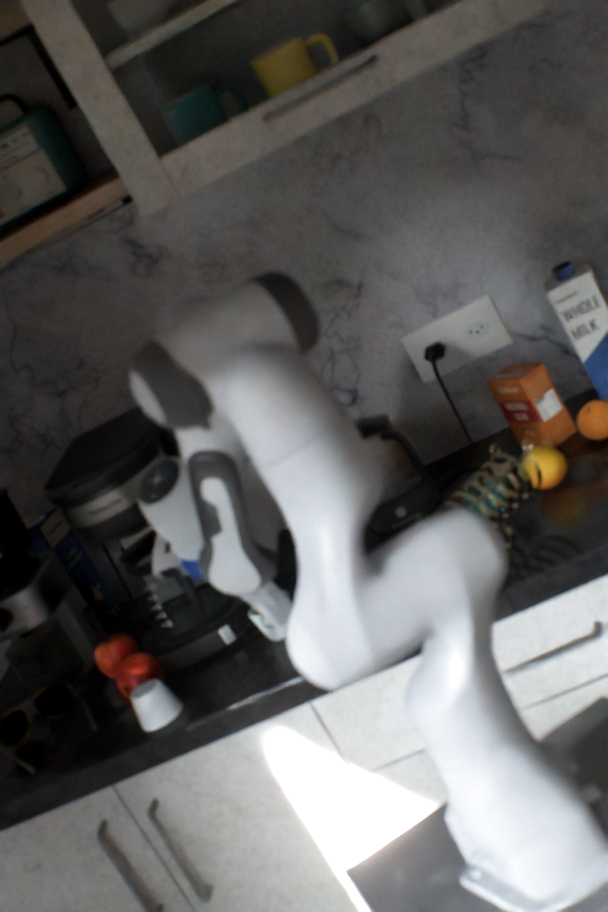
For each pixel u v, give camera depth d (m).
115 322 2.792
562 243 2.658
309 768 2.395
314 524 1.770
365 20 2.340
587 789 1.845
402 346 2.750
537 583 2.207
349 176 2.659
